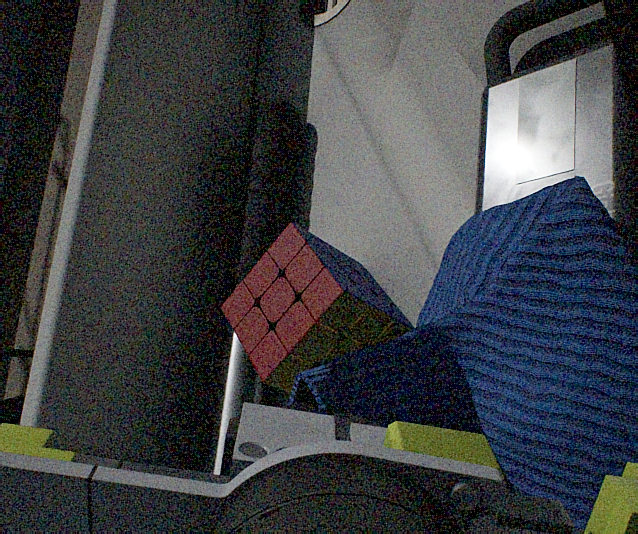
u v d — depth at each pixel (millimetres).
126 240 384
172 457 387
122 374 370
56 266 359
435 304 328
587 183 251
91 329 360
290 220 424
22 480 144
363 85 416
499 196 297
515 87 307
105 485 144
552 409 260
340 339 322
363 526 122
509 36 335
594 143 275
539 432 263
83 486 144
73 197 368
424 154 370
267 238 399
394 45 408
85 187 370
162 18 428
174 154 420
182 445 394
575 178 252
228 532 135
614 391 248
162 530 148
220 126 453
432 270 346
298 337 312
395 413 283
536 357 265
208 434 409
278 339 320
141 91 407
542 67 301
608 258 244
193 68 442
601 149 272
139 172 398
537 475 268
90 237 367
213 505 146
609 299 244
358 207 391
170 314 400
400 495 135
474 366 284
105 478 144
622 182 264
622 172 265
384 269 366
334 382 245
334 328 314
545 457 264
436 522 135
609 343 246
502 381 276
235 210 452
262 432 165
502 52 332
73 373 349
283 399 387
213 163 443
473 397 286
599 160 272
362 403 265
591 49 288
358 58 425
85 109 388
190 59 441
